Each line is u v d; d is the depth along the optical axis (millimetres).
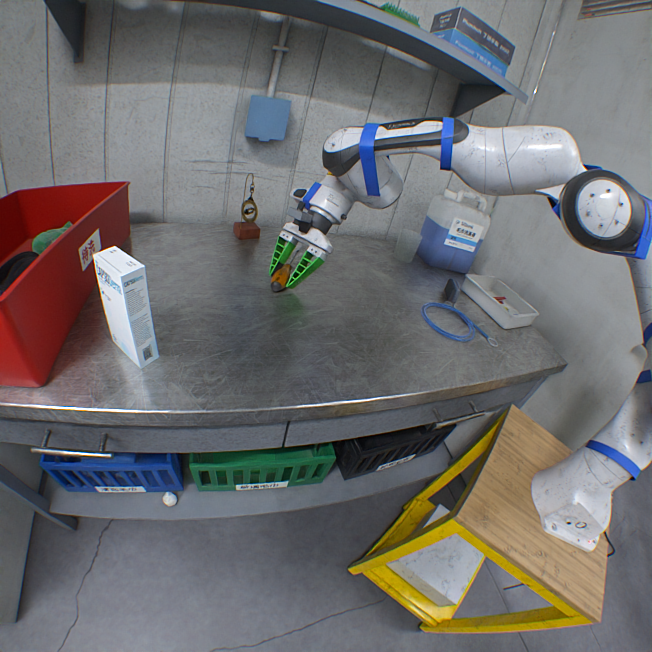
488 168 344
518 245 978
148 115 580
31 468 660
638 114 434
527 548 350
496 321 724
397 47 583
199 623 556
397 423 559
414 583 663
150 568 647
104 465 565
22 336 237
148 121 590
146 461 774
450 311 706
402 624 658
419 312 663
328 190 553
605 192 214
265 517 921
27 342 247
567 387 766
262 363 435
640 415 301
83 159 579
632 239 218
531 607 682
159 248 641
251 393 386
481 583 787
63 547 571
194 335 445
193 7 425
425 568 657
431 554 696
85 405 291
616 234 223
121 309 312
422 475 985
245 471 719
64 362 325
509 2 517
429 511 884
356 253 854
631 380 549
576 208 249
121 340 361
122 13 373
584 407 693
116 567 603
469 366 542
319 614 666
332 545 883
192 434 408
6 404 240
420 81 700
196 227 778
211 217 835
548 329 857
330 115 729
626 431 303
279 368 435
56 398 280
